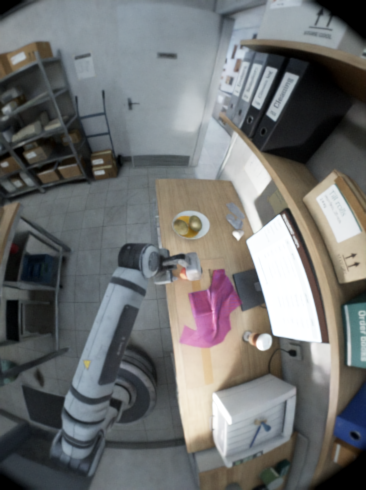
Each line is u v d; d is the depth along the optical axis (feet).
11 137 2.982
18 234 2.773
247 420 1.000
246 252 2.663
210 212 2.981
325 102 0.546
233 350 1.913
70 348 3.497
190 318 2.116
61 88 2.863
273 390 1.221
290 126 0.909
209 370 1.772
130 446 2.019
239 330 2.067
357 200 0.496
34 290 4.103
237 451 0.734
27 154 3.932
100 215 5.570
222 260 2.546
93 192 6.059
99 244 5.066
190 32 1.578
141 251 0.975
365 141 0.486
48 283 3.881
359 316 0.444
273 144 1.151
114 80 3.224
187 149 6.064
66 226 5.269
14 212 2.130
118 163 6.481
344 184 0.564
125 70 2.651
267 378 1.569
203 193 3.192
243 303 2.224
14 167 4.096
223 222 2.904
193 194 3.153
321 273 0.751
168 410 2.926
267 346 1.510
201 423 1.342
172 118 4.578
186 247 2.618
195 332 2.022
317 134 0.903
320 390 0.856
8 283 4.009
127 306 0.833
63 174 5.541
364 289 0.676
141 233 5.360
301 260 1.264
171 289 2.302
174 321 2.098
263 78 0.778
